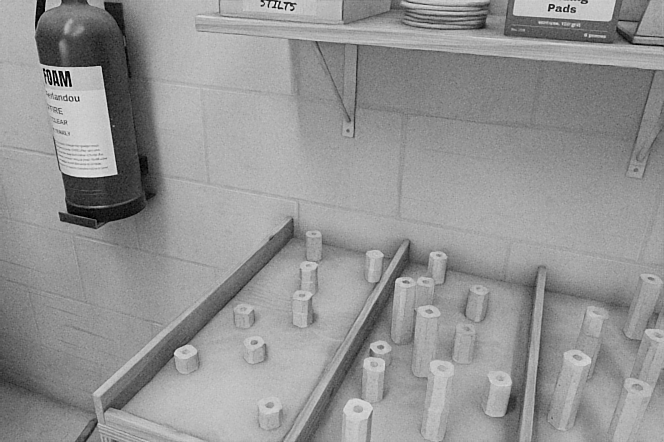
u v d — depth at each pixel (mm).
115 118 1025
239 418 692
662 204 853
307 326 864
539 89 852
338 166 1029
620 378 776
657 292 818
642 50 551
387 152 983
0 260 1516
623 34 625
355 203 1047
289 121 1029
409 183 991
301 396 729
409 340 833
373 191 1023
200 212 1193
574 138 861
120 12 1062
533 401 669
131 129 1071
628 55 557
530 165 902
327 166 1037
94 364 1549
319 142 1023
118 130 1037
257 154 1082
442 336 851
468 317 893
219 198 1159
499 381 691
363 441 577
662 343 690
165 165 1176
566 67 826
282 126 1038
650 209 862
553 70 834
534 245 953
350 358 770
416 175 980
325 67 831
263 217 1137
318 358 797
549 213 922
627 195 866
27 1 1137
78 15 945
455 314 903
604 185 873
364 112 969
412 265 1041
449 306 923
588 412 716
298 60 975
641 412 612
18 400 1686
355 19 704
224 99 1060
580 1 574
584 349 755
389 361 785
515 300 944
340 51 941
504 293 963
